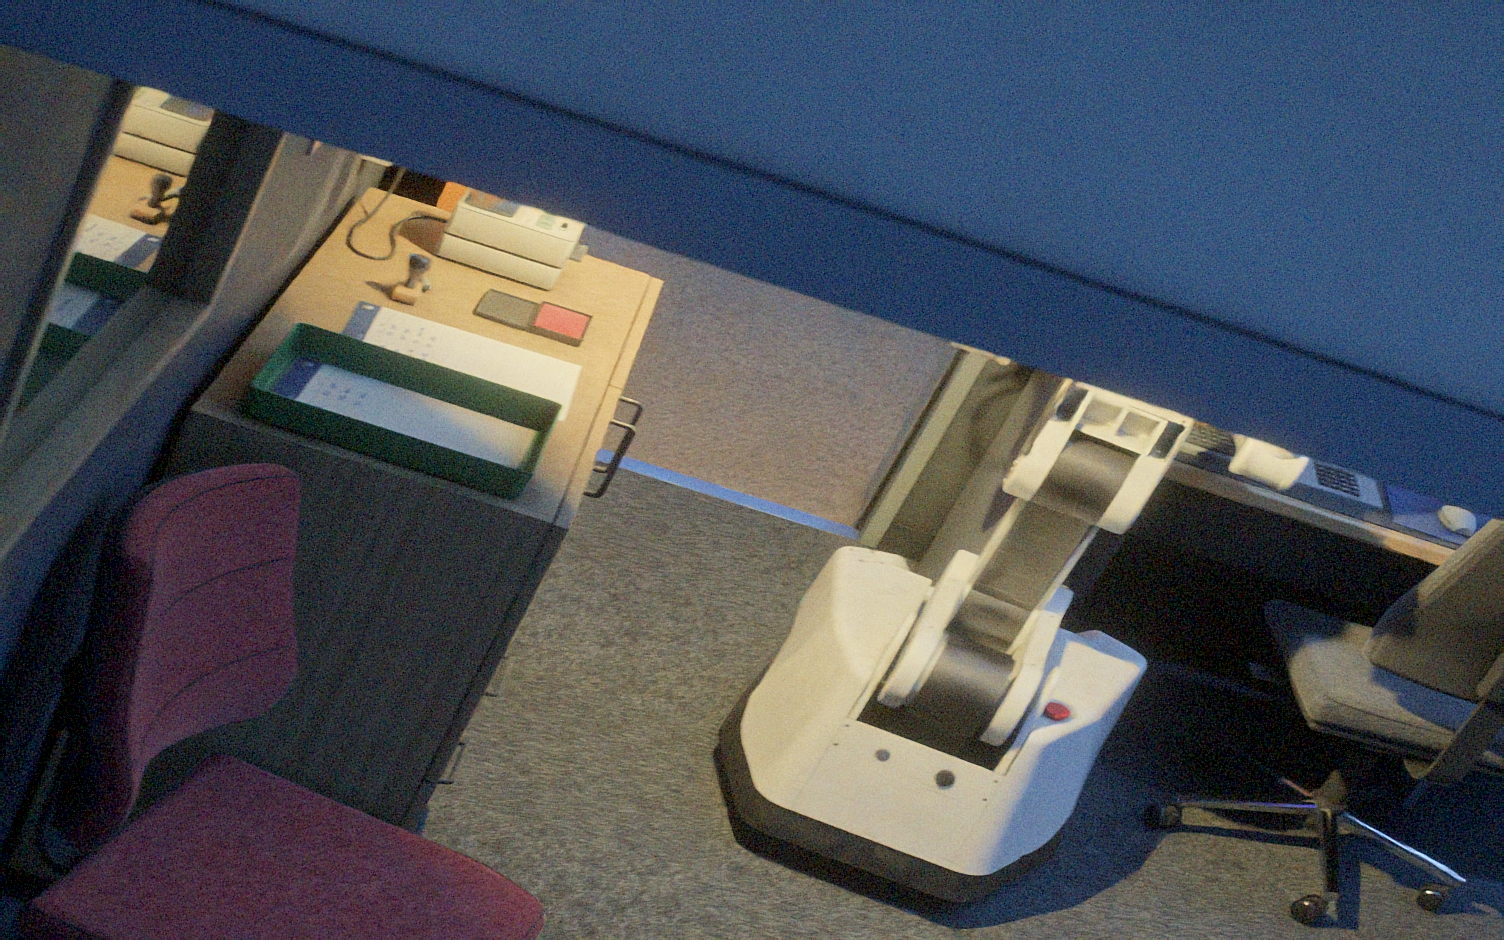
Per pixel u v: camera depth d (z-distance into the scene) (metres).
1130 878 4.515
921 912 4.194
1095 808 4.715
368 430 3.105
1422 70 0.755
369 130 0.778
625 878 4.011
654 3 0.762
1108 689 4.355
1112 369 0.798
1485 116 0.760
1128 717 5.109
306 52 0.768
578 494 3.224
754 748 4.257
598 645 4.686
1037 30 0.758
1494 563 4.190
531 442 3.308
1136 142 0.772
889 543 5.456
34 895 3.452
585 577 4.917
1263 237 0.783
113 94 1.828
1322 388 0.796
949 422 5.323
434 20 0.769
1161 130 0.770
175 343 2.734
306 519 3.144
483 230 3.780
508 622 3.193
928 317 0.794
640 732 4.446
